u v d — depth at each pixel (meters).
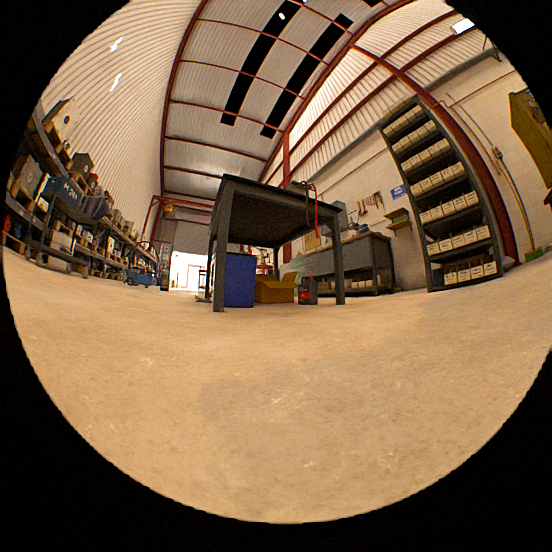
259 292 1.780
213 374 0.172
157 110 4.133
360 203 3.151
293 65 4.415
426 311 0.462
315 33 3.052
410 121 1.305
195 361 0.201
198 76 4.063
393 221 2.474
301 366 0.220
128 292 1.024
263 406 0.114
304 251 4.692
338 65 4.133
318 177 4.573
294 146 6.136
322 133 4.748
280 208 1.512
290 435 0.071
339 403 0.113
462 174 0.877
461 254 1.221
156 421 0.051
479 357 0.079
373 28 2.148
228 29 2.533
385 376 0.146
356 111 3.381
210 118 5.970
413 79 1.782
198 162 7.860
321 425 0.082
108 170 2.666
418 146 1.288
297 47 3.591
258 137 7.376
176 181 8.533
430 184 1.130
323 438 0.065
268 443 0.061
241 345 0.321
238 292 1.188
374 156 2.866
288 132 7.018
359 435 0.060
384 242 2.426
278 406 0.115
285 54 3.929
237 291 1.186
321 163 4.570
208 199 10.207
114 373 0.082
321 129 4.822
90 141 1.483
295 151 6.209
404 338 0.268
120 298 0.617
